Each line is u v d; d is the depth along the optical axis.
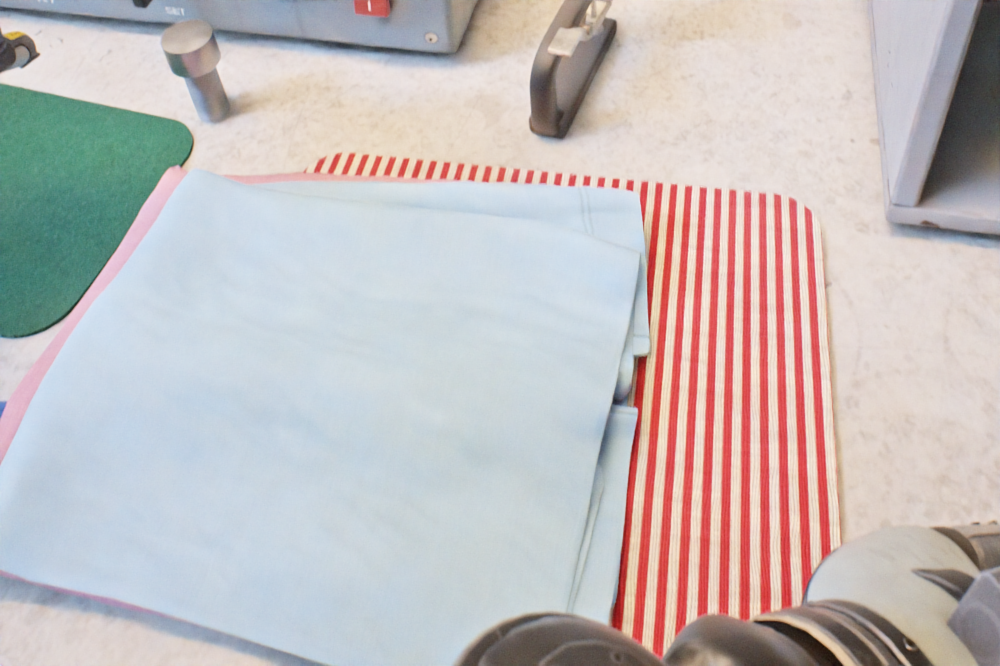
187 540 0.397
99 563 0.391
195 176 0.524
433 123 0.602
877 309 0.495
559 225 0.505
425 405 0.421
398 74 0.636
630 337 0.468
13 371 0.480
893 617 0.238
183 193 0.518
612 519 0.410
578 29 0.566
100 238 0.537
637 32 0.662
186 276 0.481
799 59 0.638
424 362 0.435
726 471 0.430
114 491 0.409
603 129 0.594
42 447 0.408
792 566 0.400
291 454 0.418
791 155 0.575
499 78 0.631
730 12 0.676
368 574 0.386
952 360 0.472
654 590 0.394
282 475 0.414
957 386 0.462
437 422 0.418
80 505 0.403
